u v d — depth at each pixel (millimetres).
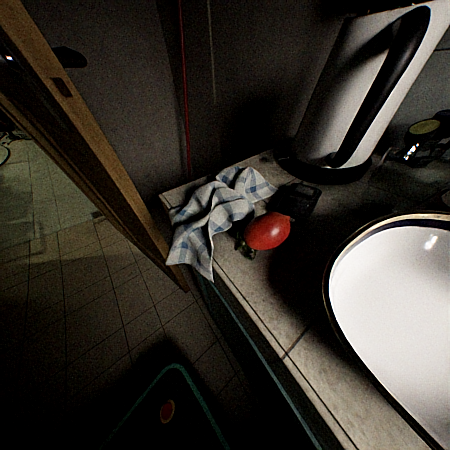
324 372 175
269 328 198
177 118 1372
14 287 1199
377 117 305
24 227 1554
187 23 891
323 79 317
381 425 157
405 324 191
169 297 1097
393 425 158
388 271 229
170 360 894
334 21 478
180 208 339
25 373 912
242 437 741
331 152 345
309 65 549
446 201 295
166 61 1160
